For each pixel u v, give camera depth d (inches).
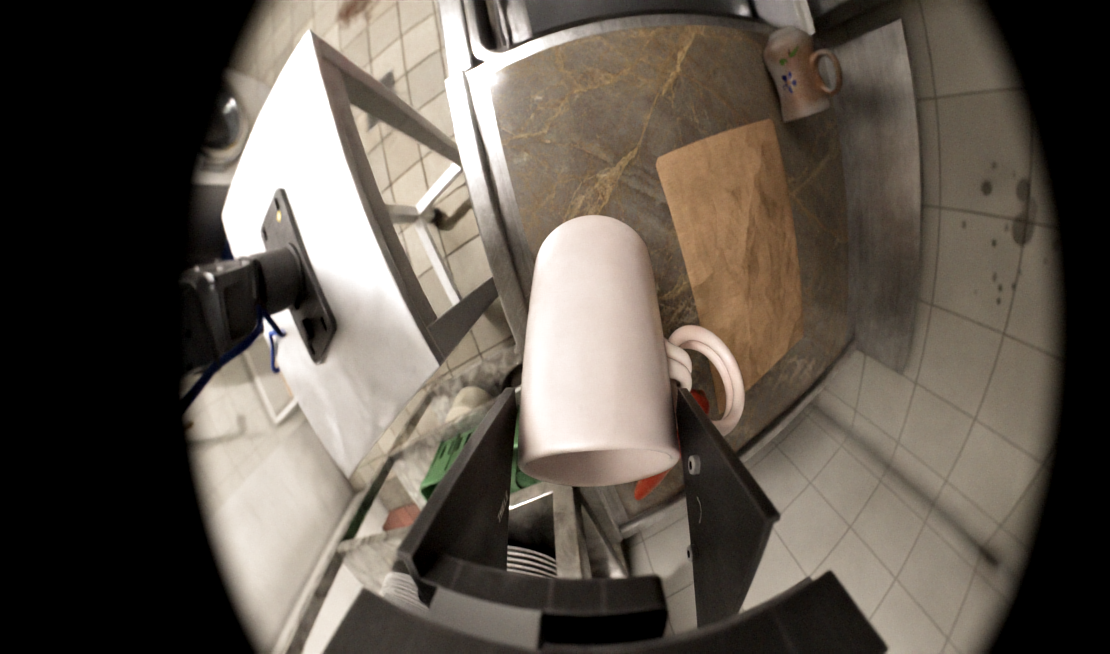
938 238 7.88
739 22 8.66
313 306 5.91
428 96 28.45
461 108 6.84
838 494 16.52
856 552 11.82
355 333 7.33
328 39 15.17
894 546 9.81
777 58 7.97
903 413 12.99
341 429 7.80
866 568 10.38
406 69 25.21
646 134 9.32
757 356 13.68
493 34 10.40
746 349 13.28
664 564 19.71
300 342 6.09
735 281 12.02
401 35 22.57
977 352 5.86
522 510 13.24
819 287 14.19
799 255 12.97
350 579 23.66
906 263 10.65
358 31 18.08
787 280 13.04
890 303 12.85
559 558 9.67
